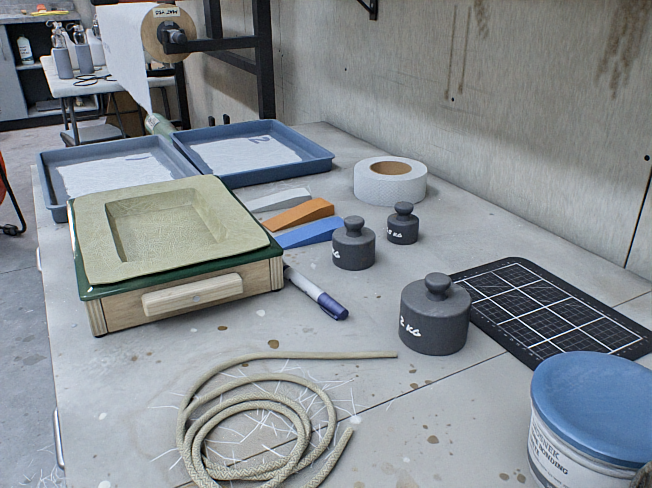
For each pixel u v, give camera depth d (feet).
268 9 4.785
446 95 3.376
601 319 2.143
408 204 2.721
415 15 3.464
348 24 4.200
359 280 2.445
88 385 1.847
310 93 5.063
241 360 1.930
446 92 3.370
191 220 2.714
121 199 2.760
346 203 3.226
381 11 3.779
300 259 2.623
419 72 3.561
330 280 2.447
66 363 1.951
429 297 1.973
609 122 2.433
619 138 2.407
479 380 1.852
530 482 1.484
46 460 4.963
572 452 1.303
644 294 2.328
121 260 2.240
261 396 1.764
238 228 2.443
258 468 1.477
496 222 2.973
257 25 4.815
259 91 5.137
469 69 3.145
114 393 1.812
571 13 2.475
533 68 2.739
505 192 3.115
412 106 3.713
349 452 1.585
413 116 3.729
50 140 14.175
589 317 2.156
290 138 4.271
